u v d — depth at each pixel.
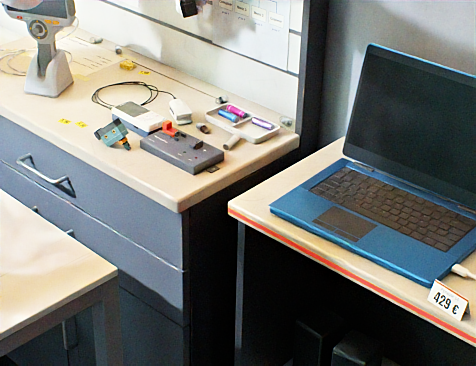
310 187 1.586
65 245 1.628
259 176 1.733
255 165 1.709
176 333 1.761
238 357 1.766
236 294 1.691
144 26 2.070
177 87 1.964
